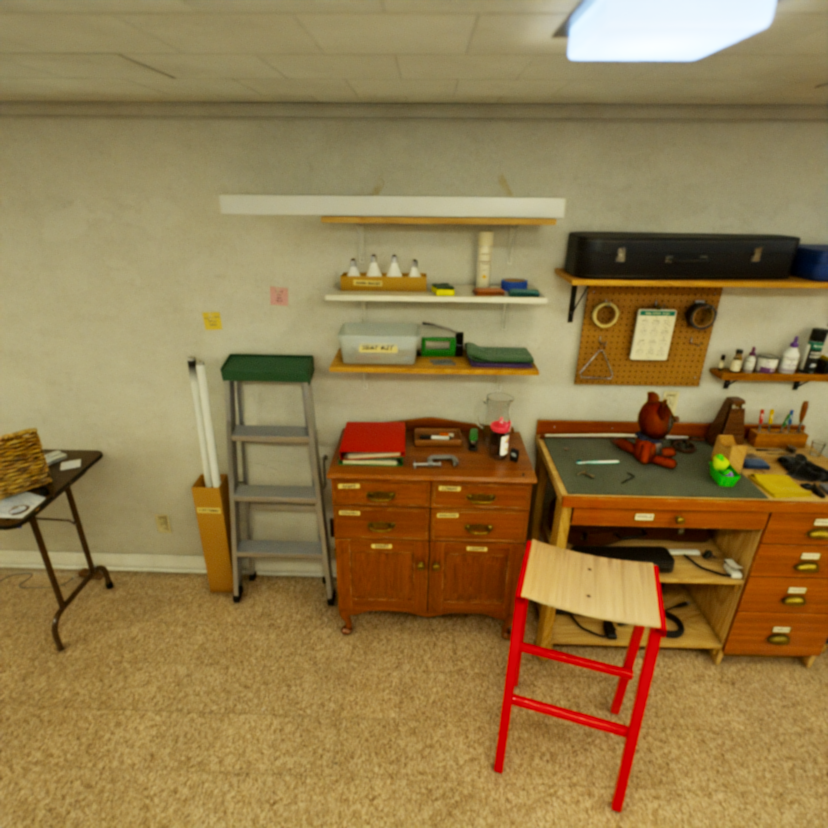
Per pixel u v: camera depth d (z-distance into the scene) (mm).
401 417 2459
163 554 2834
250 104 1932
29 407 2506
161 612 2589
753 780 1873
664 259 1878
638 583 1684
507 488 2094
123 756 1940
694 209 2056
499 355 2144
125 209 2130
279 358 2328
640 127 1950
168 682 2228
